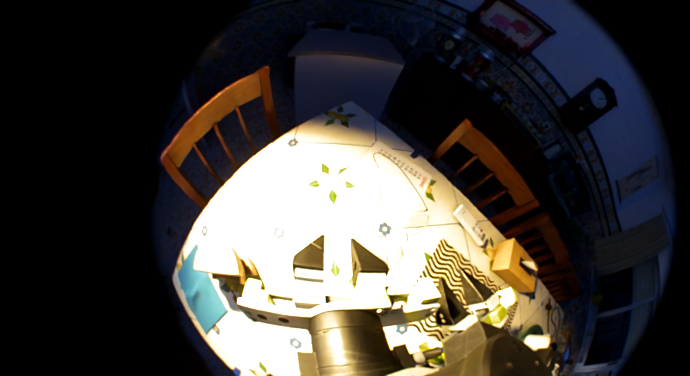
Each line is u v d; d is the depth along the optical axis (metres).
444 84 1.086
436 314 0.172
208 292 0.118
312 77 0.535
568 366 0.454
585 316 0.732
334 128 0.432
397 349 0.081
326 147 0.401
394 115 1.622
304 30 0.658
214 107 0.123
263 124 0.959
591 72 0.413
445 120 1.342
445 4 0.647
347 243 0.346
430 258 0.422
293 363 0.174
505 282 0.516
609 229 0.995
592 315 0.682
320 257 0.115
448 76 1.019
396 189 0.451
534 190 1.367
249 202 0.260
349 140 0.441
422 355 0.082
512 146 1.165
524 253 0.507
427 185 0.505
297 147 0.360
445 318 0.167
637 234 0.477
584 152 0.997
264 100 0.268
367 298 0.097
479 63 0.847
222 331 0.098
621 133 0.511
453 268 0.441
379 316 0.101
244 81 0.164
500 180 0.539
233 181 0.244
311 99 0.660
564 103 0.855
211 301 0.115
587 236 1.193
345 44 0.510
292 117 1.122
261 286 0.078
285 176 0.324
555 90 0.832
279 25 0.509
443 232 0.470
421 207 0.467
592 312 0.707
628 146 0.496
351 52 0.490
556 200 1.282
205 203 0.215
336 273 0.312
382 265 0.135
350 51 0.490
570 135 1.014
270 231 0.271
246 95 0.206
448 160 1.707
